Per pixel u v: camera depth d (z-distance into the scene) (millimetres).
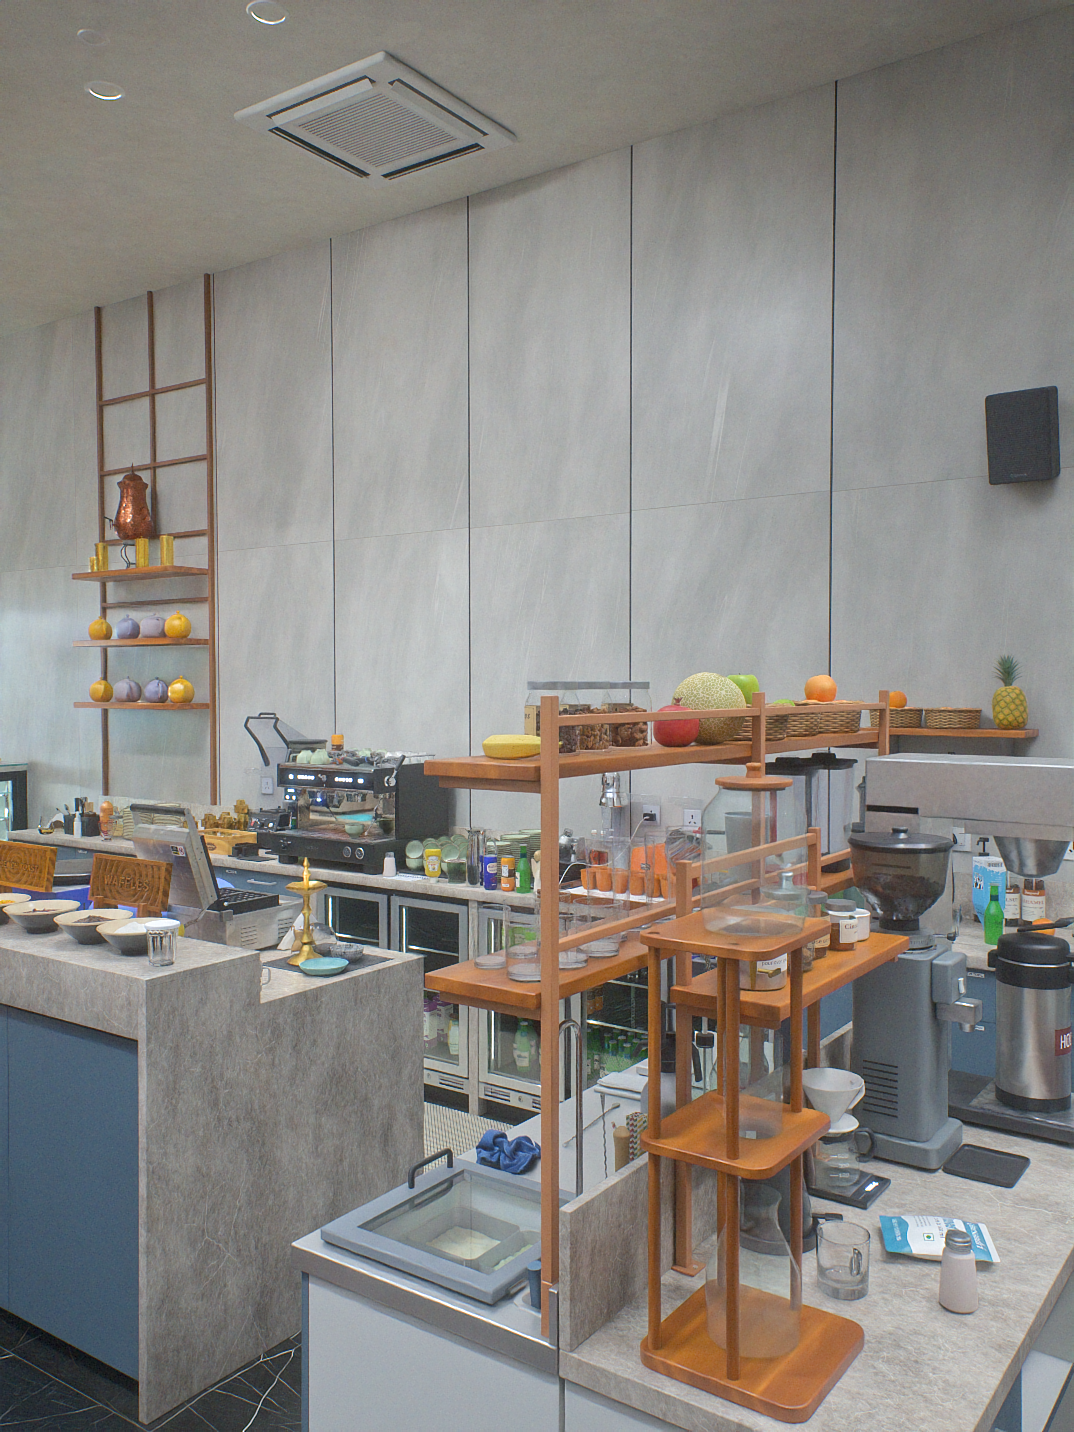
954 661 4438
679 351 5075
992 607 4355
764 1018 1797
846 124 4630
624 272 5223
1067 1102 2510
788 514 4806
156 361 7119
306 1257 1986
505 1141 2360
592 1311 1725
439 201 5785
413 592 5987
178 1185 3035
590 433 5347
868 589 4621
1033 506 4265
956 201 4397
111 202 5819
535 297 5504
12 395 8006
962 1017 2310
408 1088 3748
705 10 4170
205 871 3676
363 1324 1927
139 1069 2962
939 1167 2319
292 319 6438
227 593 6808
